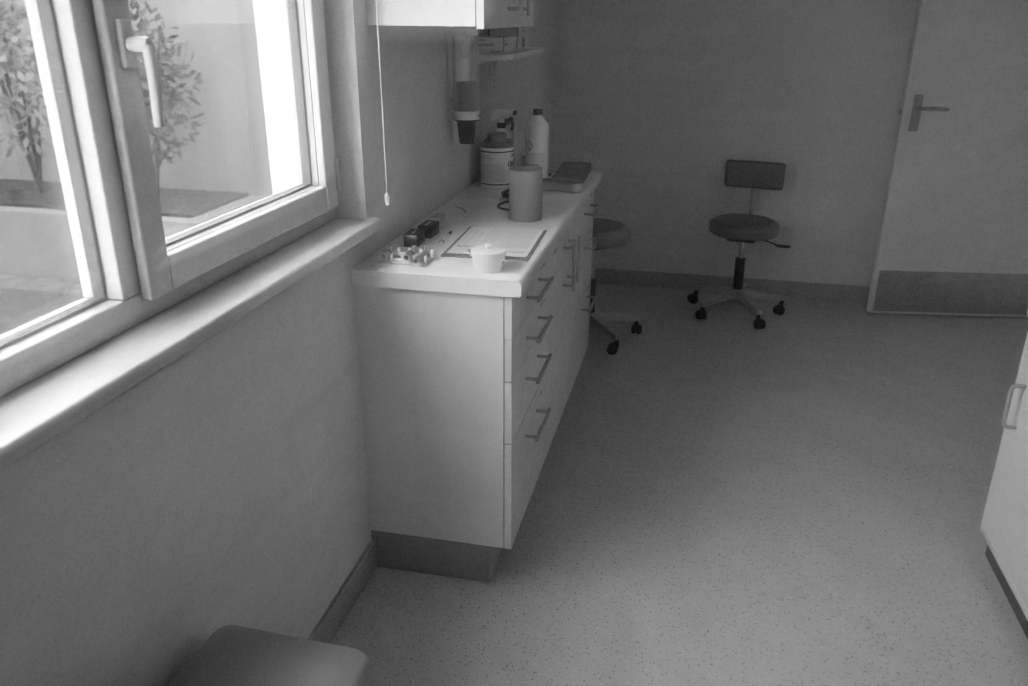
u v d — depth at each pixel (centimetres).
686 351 387.1
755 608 220.2
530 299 220.7
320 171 196.6
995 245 419.3
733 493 272.8
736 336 405.5
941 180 409.9
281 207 177.3
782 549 244.5
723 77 431.3
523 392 222.0
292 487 181.5
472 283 197.4
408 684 194.6
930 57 390.4
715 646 206.9
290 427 178.2
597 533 251.3
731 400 338.3
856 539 249.5
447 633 210.6
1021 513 214.8
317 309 186.2
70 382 116.6
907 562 239.3
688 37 428.2
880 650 206.3
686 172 452.2
